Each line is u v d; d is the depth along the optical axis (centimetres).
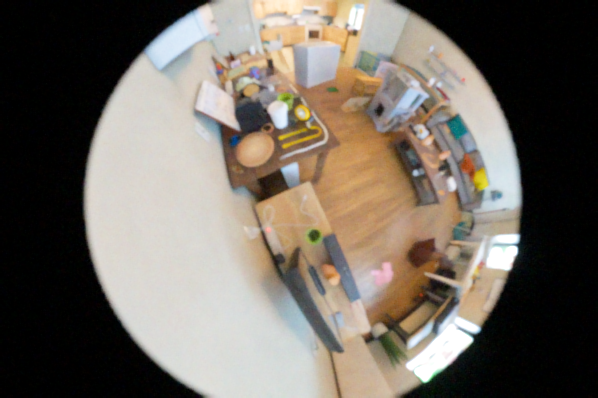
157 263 10.6
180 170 25.2
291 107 62.9
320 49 94.4
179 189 23.5
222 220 40.8
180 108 24.7
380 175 134.0
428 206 126.8
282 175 134.3
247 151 58.3
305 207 78.3
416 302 101.9
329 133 60.5
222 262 30.5
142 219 10.3
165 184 18.6
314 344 46.6
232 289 27.9
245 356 12.8
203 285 19.2
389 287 110.9
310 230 74.7
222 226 39.3
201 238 26.5
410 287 108.4
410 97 78.1
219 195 44.9
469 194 91.7
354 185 132.0
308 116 56.2
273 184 132.7
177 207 21.4
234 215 51.7
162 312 5.9
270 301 43.0
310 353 35.8
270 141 59.1
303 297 33.4
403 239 120.8
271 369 13.5
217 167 50.0
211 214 35.4
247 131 60.0
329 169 135.1
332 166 135.6
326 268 64.2
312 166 135.7
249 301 31.4
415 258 102.2
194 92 33.7
